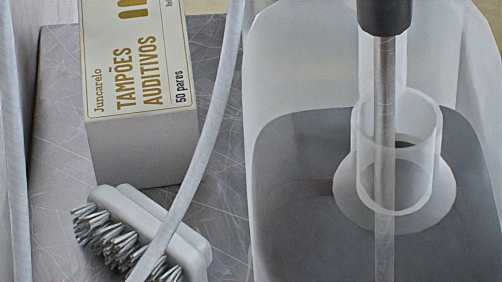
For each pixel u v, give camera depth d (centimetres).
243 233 85.6
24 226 58.2
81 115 93.3
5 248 81.8
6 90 53.9
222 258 84.4
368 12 52.2
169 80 85.2
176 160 86.7
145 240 81.6
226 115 92.5
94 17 89.5
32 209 87.9
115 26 88.8
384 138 57.8
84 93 84.8
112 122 83.5
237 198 87.5
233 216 86.5
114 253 83.1
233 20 64.3
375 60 54.9
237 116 92.3
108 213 82.9
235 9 63.9
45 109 93.8
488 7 159.0
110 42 87.8
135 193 84.1
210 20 98.9
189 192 68.1
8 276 82.1
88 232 84.4
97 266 84.5
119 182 87.7
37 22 99.2
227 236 85.5
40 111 93.7
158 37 87.9
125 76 85.6
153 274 79.9
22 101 90.8
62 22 111.8
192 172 67.9
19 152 55.9
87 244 85.7
